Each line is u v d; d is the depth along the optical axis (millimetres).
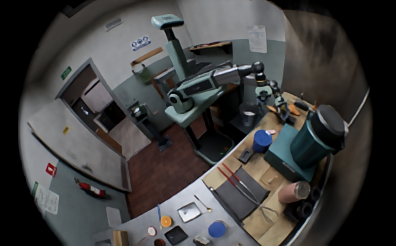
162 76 722
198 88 571
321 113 163
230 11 627
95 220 509
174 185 1441
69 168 611
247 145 583
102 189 1013
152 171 1728
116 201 1109
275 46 590
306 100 610
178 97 636
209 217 420
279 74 752
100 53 880
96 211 629
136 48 1190
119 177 1443
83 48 637
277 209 284
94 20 471
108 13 552
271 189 365
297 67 530
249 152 525
